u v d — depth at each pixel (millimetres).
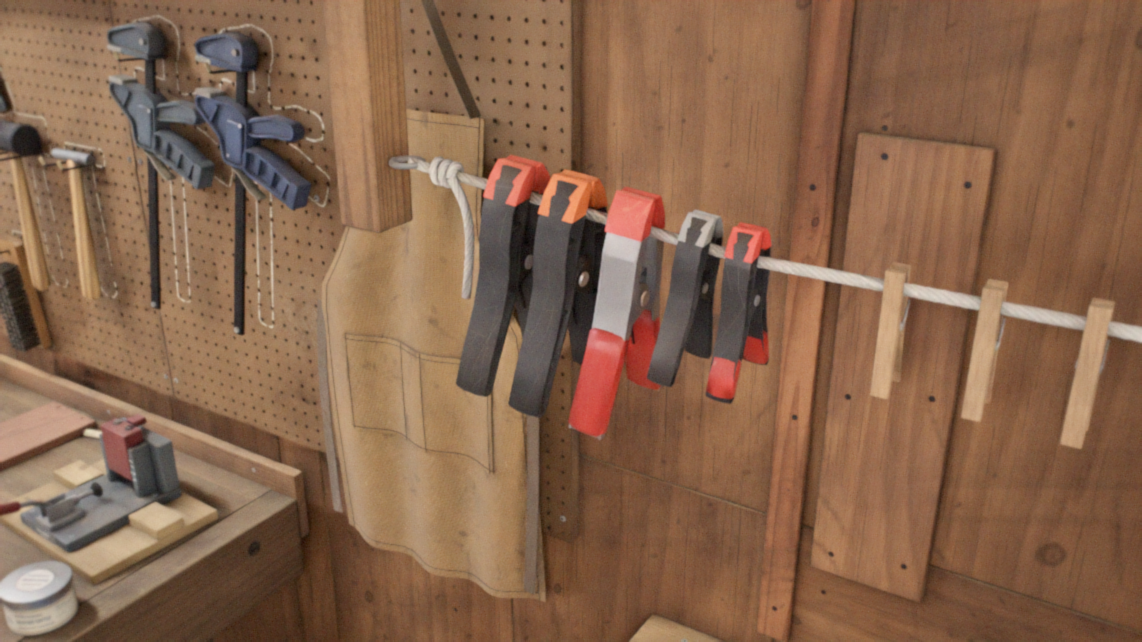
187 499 1714
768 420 1273
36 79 1810
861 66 1071
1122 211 986
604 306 647
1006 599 1183
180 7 1553
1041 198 1021
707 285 627
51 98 1805
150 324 1873
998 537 1164
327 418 1610
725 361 613
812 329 1191
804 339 1200
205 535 1651
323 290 1529
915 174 1069
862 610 1292
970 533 1180
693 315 624
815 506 1279
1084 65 962
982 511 1163
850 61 1075
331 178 1503
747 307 608
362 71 690
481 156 1284
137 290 1859
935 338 1116
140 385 2002
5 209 2007
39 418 1970
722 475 1338
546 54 1240
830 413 1214
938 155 1050
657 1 1168
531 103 1275
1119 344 1027
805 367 1212
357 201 733
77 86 1753
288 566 1767
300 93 1479
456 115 1289
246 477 1808
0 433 1916
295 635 2004
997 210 1047
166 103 1568
